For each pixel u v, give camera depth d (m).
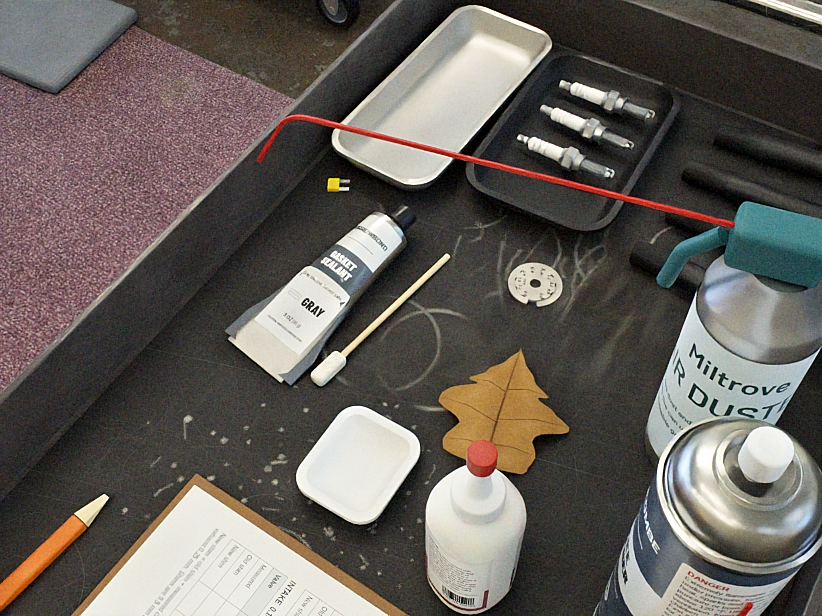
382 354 0.652
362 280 0.663
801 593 0.516
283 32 2.076
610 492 0.591
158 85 1.973
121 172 1.831
